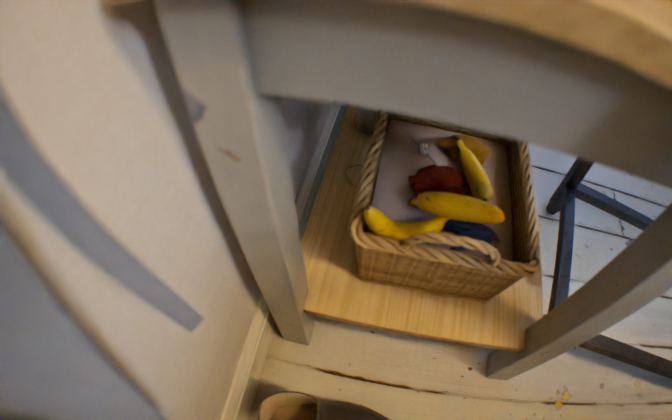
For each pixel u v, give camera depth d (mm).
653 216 996
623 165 215
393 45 200
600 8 114
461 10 142
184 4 185
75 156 205
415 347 792
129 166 270
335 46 210
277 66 231
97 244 185
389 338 805
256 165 305
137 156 278
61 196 150
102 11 188
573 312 449
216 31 200
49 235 192
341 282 667
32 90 153
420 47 196
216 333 523
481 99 214
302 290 597
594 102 186
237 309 601
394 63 210
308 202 923
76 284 224
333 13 190
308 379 753
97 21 187
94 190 232
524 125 220
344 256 696
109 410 199
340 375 762
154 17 245
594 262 902
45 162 134
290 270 484
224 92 243
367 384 747
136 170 281
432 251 499
